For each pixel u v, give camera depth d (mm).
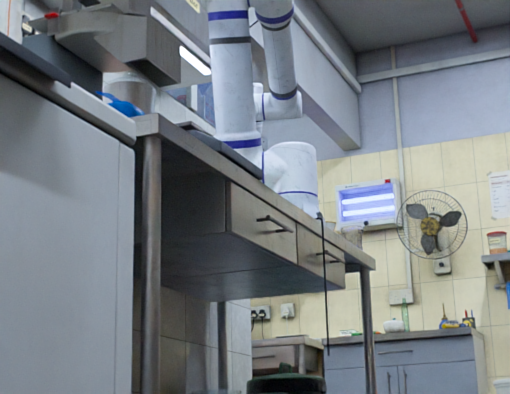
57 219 1495
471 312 5255
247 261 2442
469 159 5592
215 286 2786
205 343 3370
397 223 5394
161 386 3018
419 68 5842
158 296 1757
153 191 1809
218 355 3357
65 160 1541
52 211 1485
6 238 1365
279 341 5235
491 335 5272
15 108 1429
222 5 2775
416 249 5335
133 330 2898
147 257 1770
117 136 1724
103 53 2123
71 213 1536
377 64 6001
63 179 1527
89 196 1596
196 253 2329
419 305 5480
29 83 1475
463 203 5535
